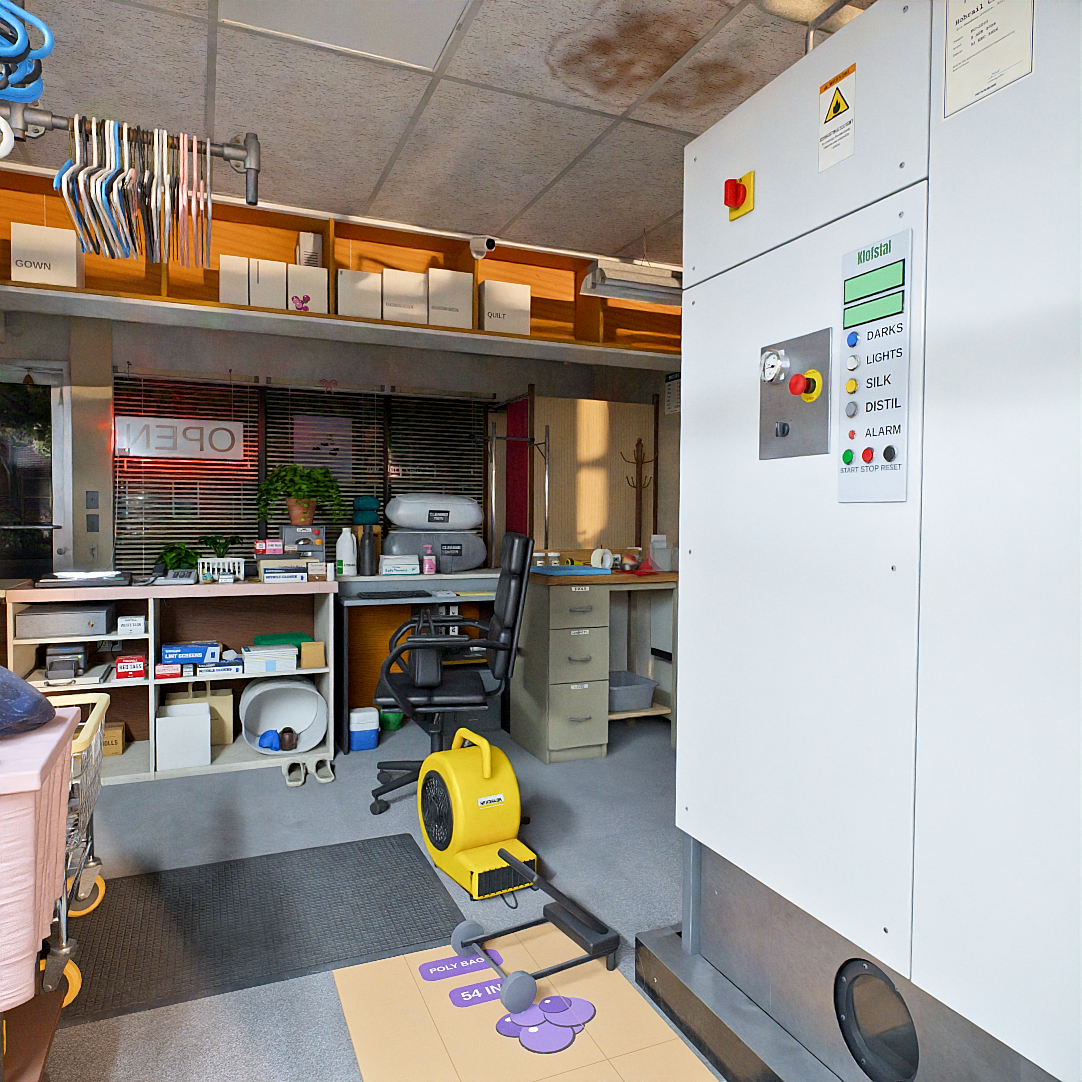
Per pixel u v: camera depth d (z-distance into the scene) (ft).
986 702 3.812
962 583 3.929
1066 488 3.454
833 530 4.731
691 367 6.094
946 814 4.021
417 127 8.672
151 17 6.780
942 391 4.030
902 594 4.267
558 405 17.633
